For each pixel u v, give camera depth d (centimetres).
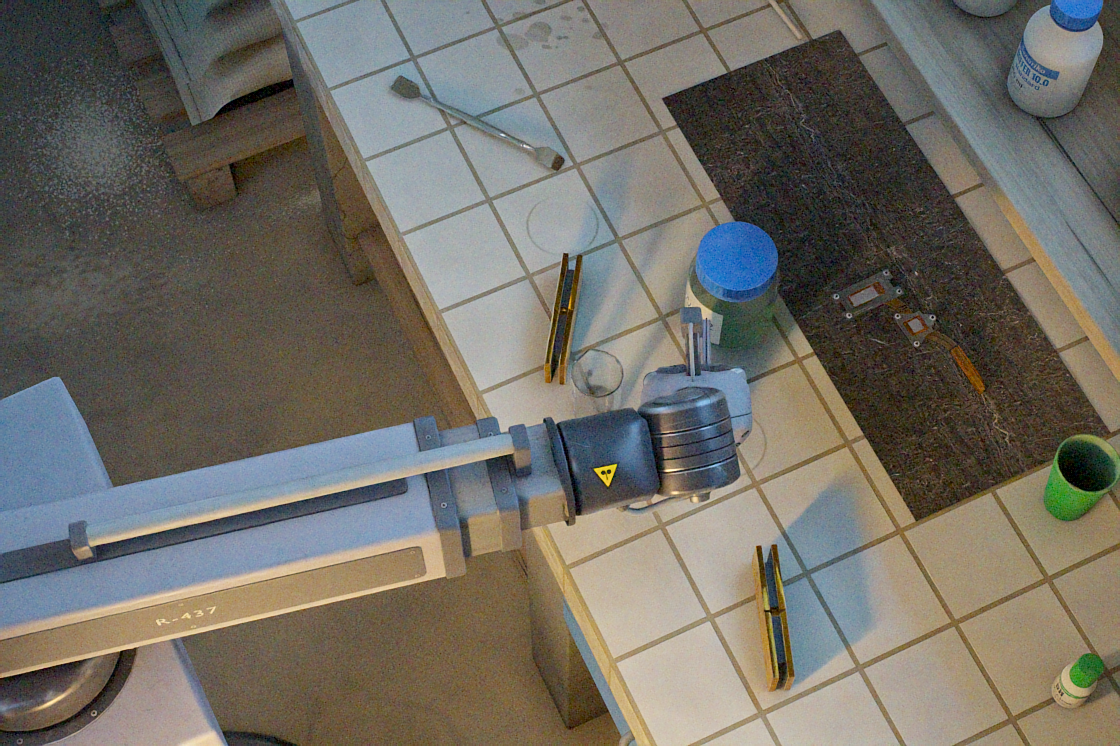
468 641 250.1
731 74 189.7
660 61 190.7
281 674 247.9
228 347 271.3
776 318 176.4
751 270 165.7
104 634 127.6
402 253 182.3
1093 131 144.2
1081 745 156.9
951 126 145.5
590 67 190.3
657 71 190.1
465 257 179.5
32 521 126.6
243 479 128.1
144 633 129.3
